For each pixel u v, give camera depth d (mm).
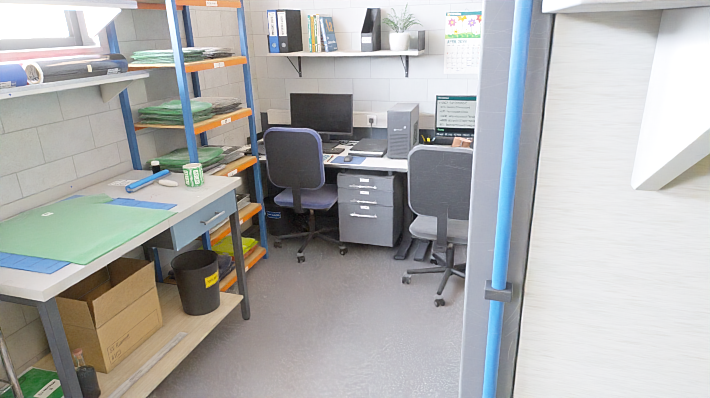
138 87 2884
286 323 2887
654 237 454
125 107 2753
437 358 2548
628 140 432
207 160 2922
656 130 375
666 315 475
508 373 548
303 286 3291
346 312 2979
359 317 2924
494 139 463
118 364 2298
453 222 3086
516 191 474
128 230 1961
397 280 3332
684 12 336
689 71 317
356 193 3503
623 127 430
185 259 2748
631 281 474
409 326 2823
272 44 3755
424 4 3599
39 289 1552
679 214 441
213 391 2364
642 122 416
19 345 2291
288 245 3916
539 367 538
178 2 2496
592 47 416
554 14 423
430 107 3847
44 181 2345
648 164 388
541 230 484
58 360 1674
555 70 431
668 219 445
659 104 374
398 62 3802
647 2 173
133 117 2865
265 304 3091
